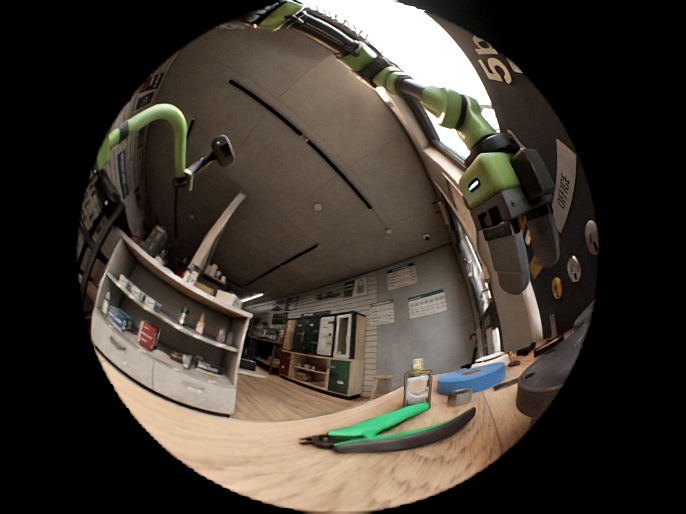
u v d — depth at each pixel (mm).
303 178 1722
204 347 925
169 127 778
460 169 671
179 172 191
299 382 2405
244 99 877
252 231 2546
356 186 1765
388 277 2890
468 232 839
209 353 936
